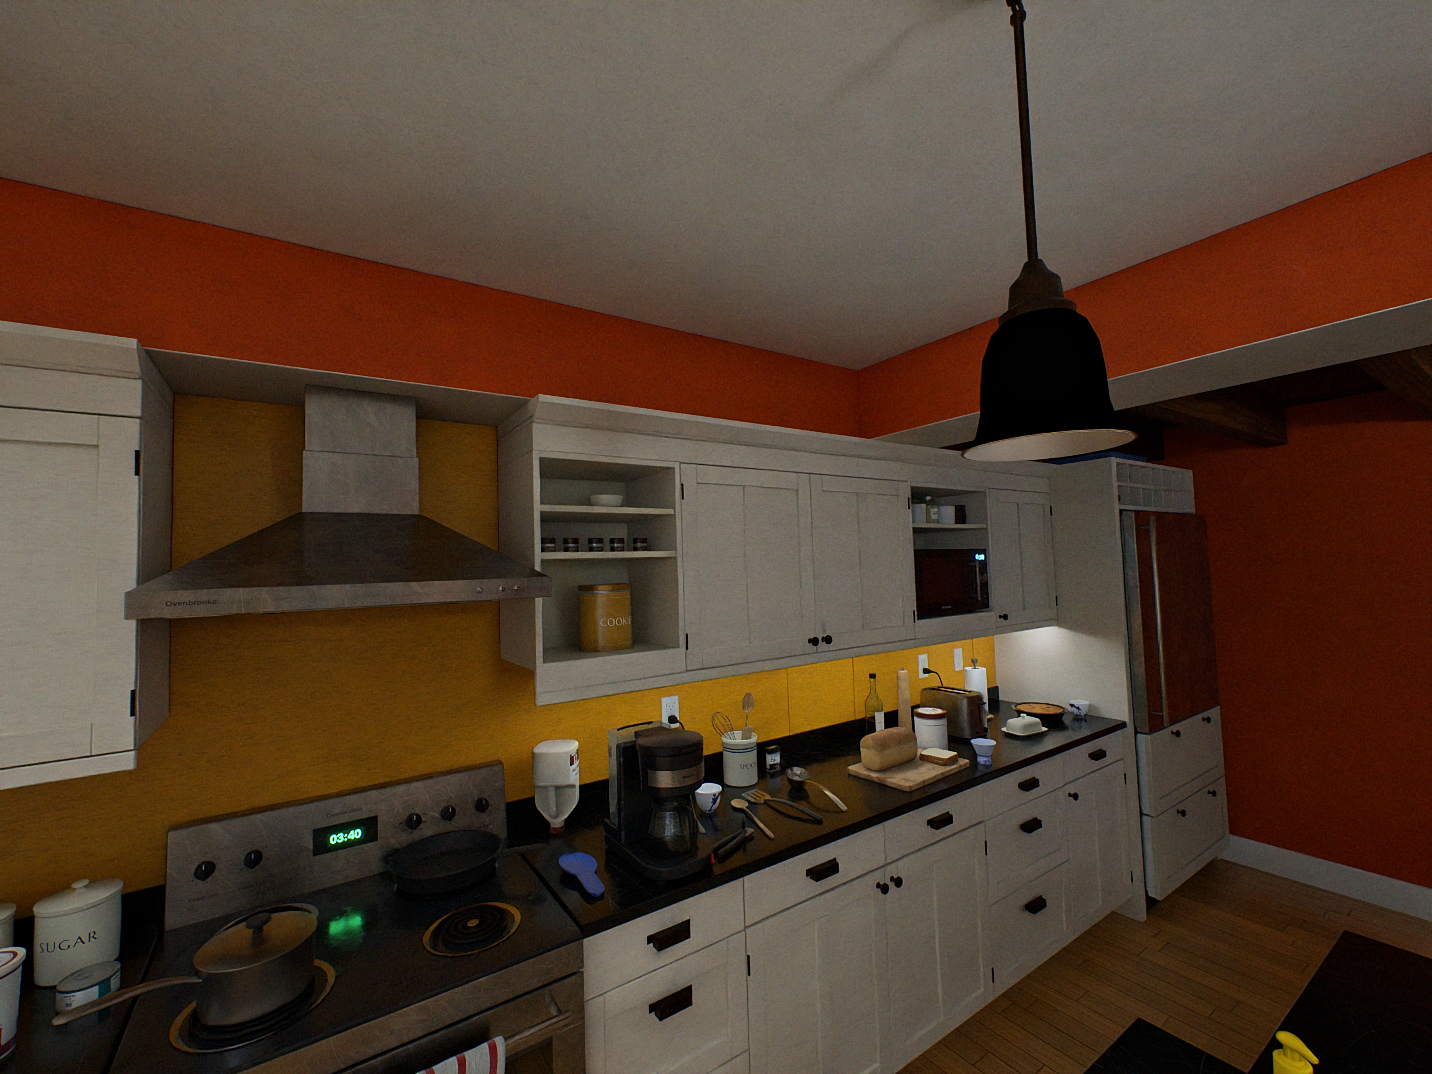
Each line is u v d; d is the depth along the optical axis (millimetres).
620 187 1202
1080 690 3007
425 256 1436
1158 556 2985
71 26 820
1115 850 2771
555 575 1992
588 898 1442
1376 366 1885
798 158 1133
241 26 828
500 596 1411
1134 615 2857
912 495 2876
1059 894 2484
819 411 2252
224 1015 1039
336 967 1215
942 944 2039
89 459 1155
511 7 813
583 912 1384
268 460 1588
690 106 997
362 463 1502
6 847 1292
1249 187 1268
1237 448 3307
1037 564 3043
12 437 1093
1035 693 3191
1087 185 1244
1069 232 1422
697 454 1922
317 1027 1053
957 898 2115
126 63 881
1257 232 1385
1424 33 901
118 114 975
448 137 1050
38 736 1089
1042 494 3091
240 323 1298
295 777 1579
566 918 1362
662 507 1938
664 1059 1458
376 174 1140
